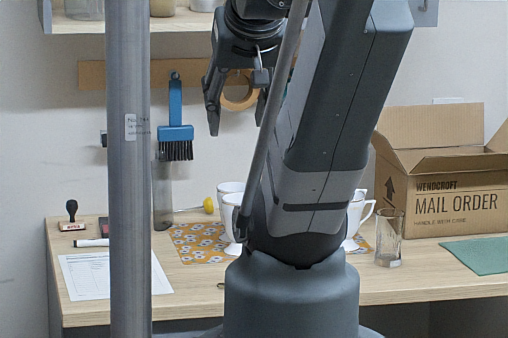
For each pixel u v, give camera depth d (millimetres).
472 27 3101
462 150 3081
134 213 1435
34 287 3037
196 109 2999
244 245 1593
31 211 2979
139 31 1377
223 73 1819
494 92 3167
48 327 3076
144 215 1444
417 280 2615
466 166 2824
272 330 1524
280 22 1753
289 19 1138
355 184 1418
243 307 1538
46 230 2937
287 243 1511
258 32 1740
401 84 3102
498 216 2913
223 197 2740
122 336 1481
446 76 3124
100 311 2423
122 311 1472
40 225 2995
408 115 3030
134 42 1377
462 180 2860
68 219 2969
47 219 2966
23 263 3013
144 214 1444
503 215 2916
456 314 3103
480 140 3088
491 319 2884
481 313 2942
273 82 1220
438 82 3124
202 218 2996
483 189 2882
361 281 2603
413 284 2592
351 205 2733
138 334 1482
